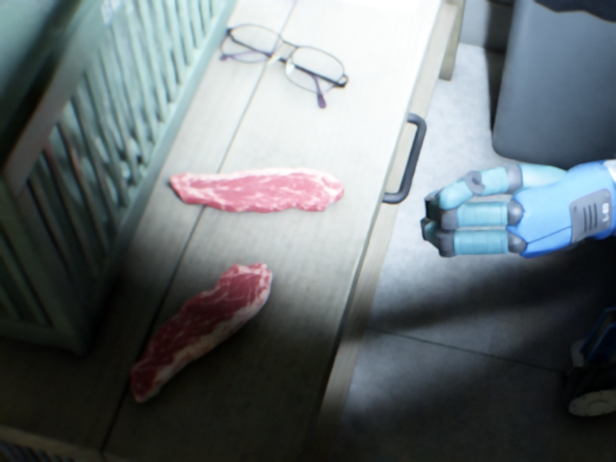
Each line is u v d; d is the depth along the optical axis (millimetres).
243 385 642
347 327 1396
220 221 710
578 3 1498
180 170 729
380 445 1541
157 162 700
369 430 1551
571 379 1560
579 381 1547
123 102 746
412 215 1797
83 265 661
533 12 1542
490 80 2024
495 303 1723
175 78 768
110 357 636
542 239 627
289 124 771
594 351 1534
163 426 617
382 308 1678
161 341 636
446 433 1572
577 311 1744
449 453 1554
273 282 689
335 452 1521
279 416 635
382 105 799
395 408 1580
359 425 1553
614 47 1588
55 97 489
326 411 1320
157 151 694
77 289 593
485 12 1982
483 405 1610
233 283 671
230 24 823
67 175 699
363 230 727
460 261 1759
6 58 752
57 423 604
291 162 751
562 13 1535
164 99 690
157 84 668
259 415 633
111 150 604
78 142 717
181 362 632
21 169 466
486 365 1652
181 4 681
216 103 771
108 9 533
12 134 456
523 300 1737
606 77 1656
